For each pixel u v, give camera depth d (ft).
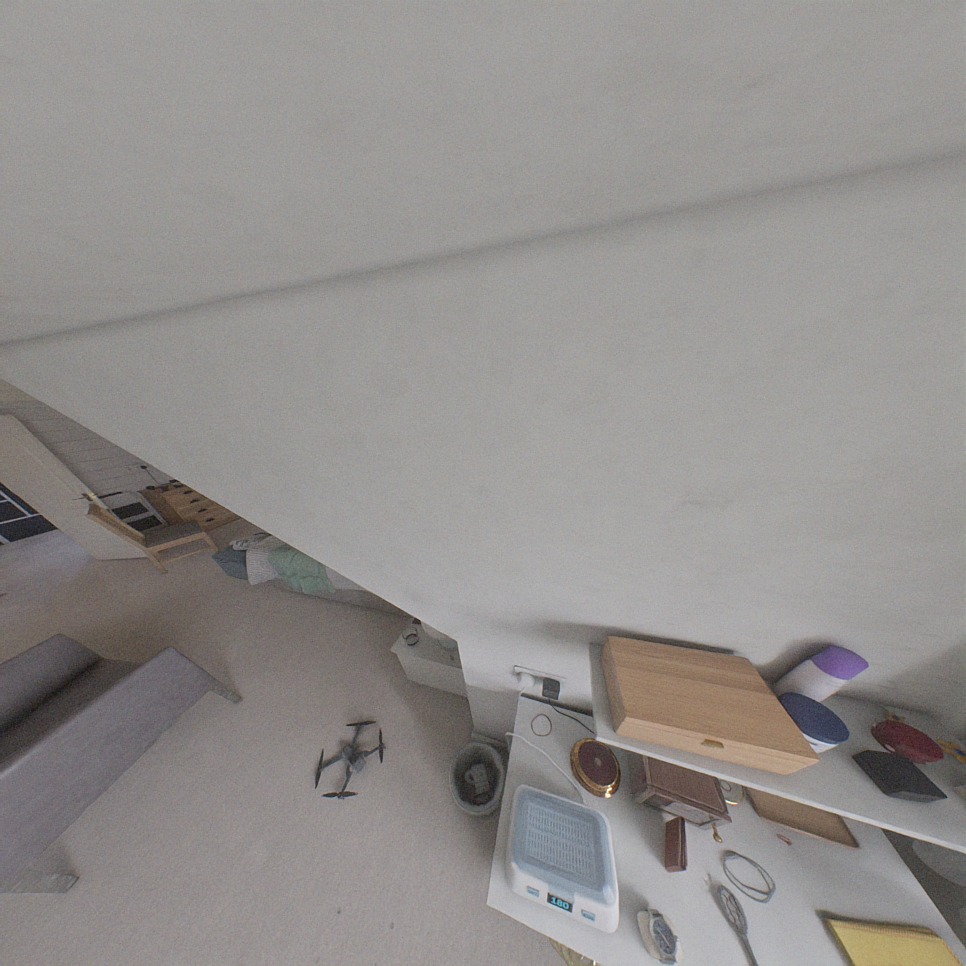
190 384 1.723
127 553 9.614
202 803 3.741
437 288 1.058
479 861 3.188
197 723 4.675
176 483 10.947
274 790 3.836
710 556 1.377
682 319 0.912
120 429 2.234
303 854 3.288
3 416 6.882
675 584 1.537
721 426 1.051
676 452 1.148
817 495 1.091
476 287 1.022
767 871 1.775
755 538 1.260
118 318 1.537
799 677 1.538
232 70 0.405
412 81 0.429
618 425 1.153
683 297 0.882
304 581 6.464
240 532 11.373
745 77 0.444
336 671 5.459
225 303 1.344
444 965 2.618
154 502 10.604
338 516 2.066
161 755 4.270
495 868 1.829
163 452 2.247
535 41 0.386
